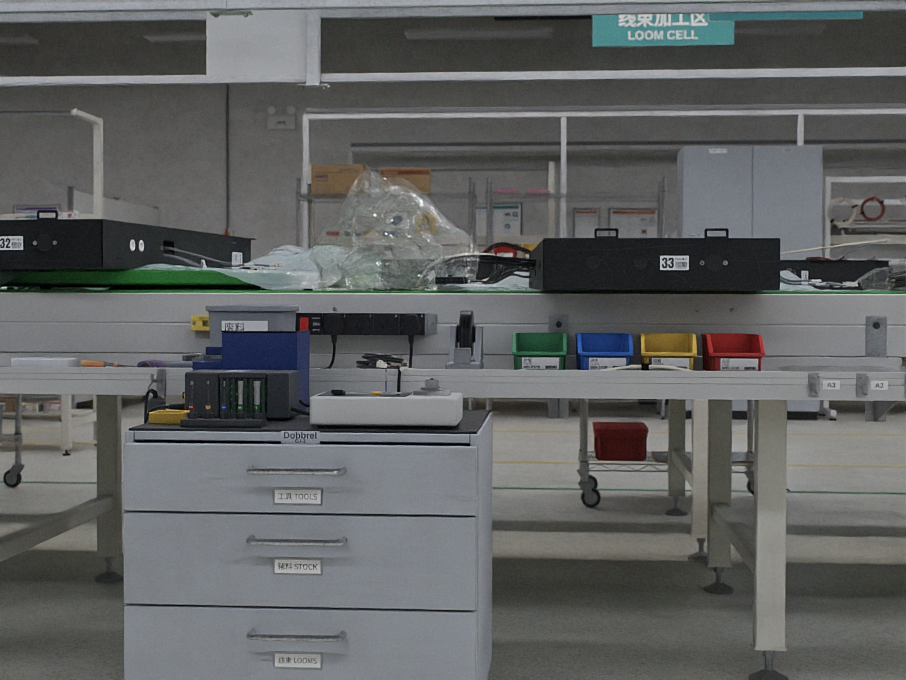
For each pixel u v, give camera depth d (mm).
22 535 3207
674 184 12459
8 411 7320
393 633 2118
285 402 2297
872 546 4449
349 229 12364
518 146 12226
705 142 12092
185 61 12780
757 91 12379
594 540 4547
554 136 12532
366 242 9892
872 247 12336
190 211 12813
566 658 3044
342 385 2599
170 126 12807
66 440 6987
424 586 2112
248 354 2427
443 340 2851
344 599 2123
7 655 3060
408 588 2114
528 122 12547
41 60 12886
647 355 2640
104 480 3864
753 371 2539
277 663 2132
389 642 2119
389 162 12656
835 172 12345
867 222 12041
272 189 12748
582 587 3800
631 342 2678
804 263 4158
